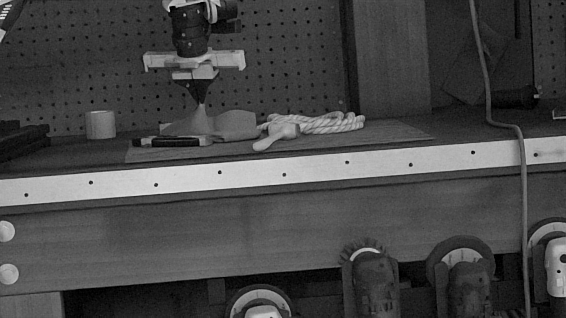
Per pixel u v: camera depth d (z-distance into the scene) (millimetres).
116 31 3228
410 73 3171
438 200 2698
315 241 2687
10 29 2902
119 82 3240
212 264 2676
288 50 3263
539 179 2710
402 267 3214
